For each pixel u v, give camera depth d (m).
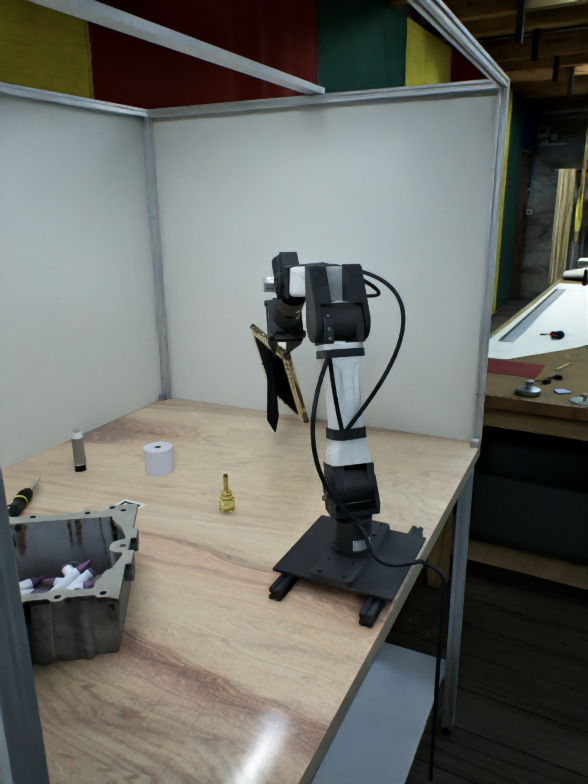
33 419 1.516
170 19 2.333
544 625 2.269
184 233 1.797
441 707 1.909
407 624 2.283
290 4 3.021
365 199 1.544
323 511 1.241
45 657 0.826
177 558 1.083
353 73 3.678
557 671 2.048
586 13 4.427
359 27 3.680
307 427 1.702
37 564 1.010
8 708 0.294
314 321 0.994
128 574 0.877
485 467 2.887
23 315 1.454
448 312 1.528
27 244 1.441
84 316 1.627
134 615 0.935
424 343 1.575
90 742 0.716
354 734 1.533
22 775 0.307
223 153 1.678
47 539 1.001
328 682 0.800
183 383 1.941
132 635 0.892
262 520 1.209
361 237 1.574
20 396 1.473
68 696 0.783
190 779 0.668
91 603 0.820
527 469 2.801
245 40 2.738
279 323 1.364
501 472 2.862
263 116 1.603
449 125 1.417
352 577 0.959
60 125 1.486
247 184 1.672
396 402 1.649
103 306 1.685
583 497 2.309
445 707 1.784
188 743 0.713
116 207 1.686
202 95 2.537
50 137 1.464
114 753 0.701
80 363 1.634
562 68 6.489
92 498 1.307
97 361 1.689
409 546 1.062
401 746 1.497
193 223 1.775
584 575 2.324
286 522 1.200
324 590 0.989
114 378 1.757
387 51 4.042
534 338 3.043
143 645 0.871
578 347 2.863
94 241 1.628
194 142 1.707
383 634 0.916
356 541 1.007
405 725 1.557
